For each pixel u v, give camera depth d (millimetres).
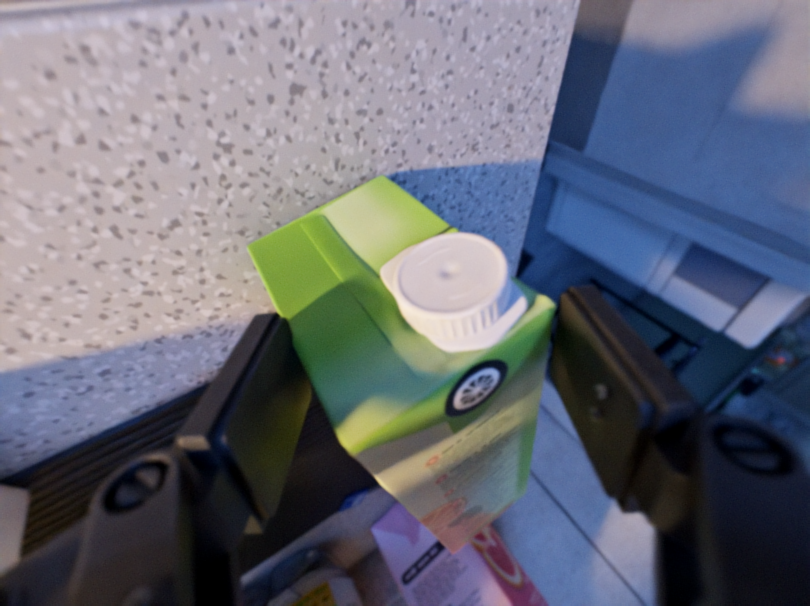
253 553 282
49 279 105
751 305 1234
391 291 102
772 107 883
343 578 337
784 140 887
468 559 356
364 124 130
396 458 90
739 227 1072
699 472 51
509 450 143
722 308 1313
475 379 85
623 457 66
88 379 129
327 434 238
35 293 105
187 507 56
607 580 470
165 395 151
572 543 500
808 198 889
